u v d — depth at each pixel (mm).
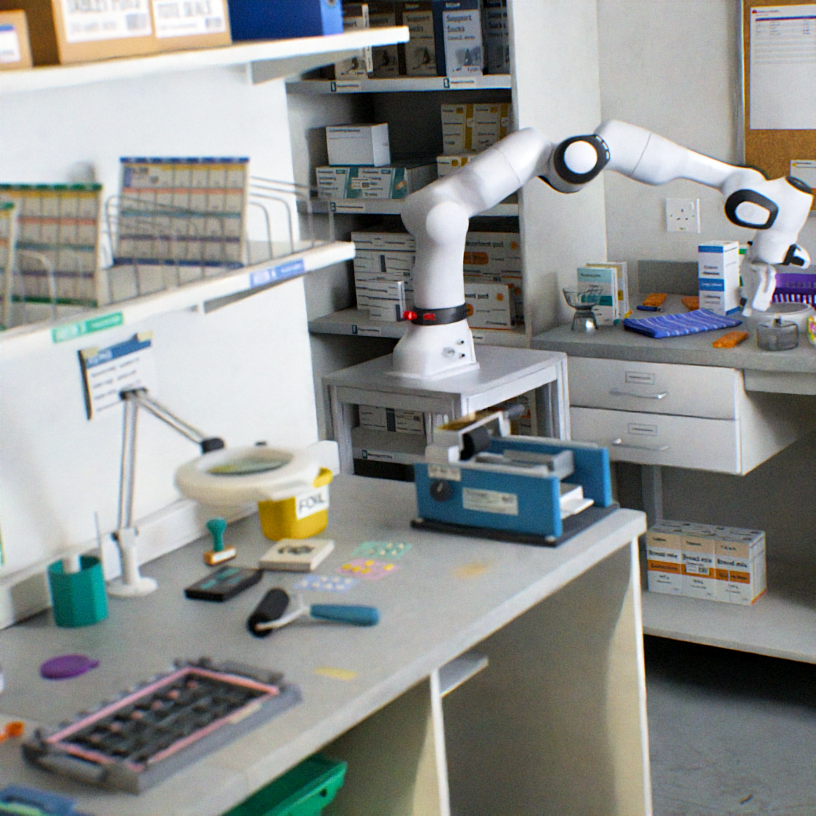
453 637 2339
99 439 2689
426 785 2389
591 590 2874
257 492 2085
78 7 2238
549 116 4341
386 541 2748
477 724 3088
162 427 2805
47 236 2323
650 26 4421
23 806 1954
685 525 4407
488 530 2726
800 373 3817
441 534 2761
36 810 1941
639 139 3714
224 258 2494
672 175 3760
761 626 4151
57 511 2628
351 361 4967
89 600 2479
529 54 4236
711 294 4240
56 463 2618
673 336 4048
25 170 2521
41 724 2166
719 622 4193
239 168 2503
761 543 4311
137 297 2347
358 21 4484
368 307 4874
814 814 3662
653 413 4022
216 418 2914
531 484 2664
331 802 2502
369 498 2981
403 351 3709
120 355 2695
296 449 2205
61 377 2612
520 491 2679
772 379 3858
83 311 2266
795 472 4504
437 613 2425
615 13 4467
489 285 4448
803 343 3881
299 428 3106
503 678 3028
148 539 2734
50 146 2557
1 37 2139
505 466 2746
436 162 4651
